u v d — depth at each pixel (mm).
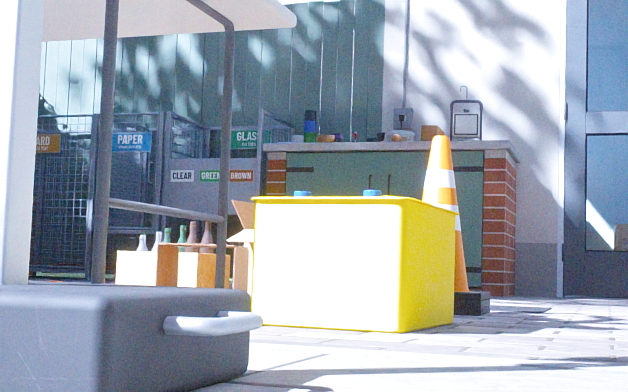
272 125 5493
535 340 1507
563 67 5000
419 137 5224
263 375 873
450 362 1074
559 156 4966
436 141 2507
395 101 5289
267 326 1626
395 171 4682
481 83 5136
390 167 4692
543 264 4940
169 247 3070
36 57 804
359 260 1576
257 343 1225
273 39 5584
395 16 5333
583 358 1183
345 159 4775
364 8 5411
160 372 669
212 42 5717
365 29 5397
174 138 5745
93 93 5961
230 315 777
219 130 5645
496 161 4518
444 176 2479
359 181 4740
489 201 4512
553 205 4951
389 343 1331
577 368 1042
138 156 5767
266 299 1639
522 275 4971
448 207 2463
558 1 5036
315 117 5286
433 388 820
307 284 1610
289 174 4869
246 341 855
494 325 1900
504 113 5079
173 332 672
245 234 3464
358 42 5404
